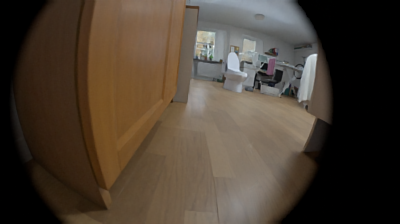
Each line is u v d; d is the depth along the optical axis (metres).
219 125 0.582
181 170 0.286
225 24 4.182
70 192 0.162
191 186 0.238
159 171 0.276
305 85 1.358
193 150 0.374
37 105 0.120
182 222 0.155
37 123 0.132
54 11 0.079
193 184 0.244
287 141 0.431
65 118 0.110
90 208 0.147
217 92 1.702
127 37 0.155
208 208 0.183
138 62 0.209
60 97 0.104
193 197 0.209
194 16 0.760
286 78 4.212
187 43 0.823
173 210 0.178
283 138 0.461
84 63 0.090
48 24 0.085
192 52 0.835
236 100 1.281
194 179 0.259
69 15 0.079
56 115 0.113
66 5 0.076
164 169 0.285
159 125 0.526
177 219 0.160
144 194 0.207
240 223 0.141
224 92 1.801
